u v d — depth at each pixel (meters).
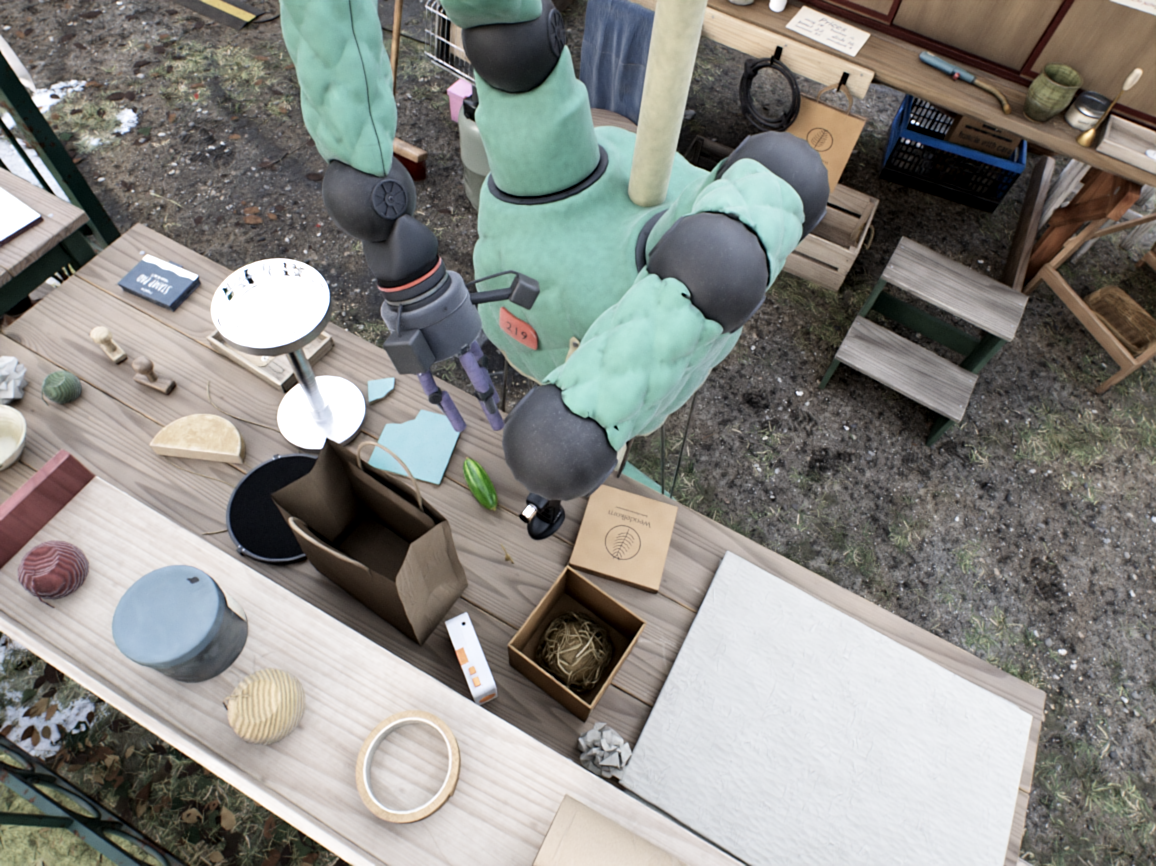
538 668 0.946
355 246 2.548
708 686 1.050
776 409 2.366
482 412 1.265
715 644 1.081
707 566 1.161
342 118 0.560
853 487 2.238
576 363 0.595
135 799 1.655
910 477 2.284
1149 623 2.110
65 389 1.170
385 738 0.680
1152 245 2.937
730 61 3.315
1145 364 2.618
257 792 0.605
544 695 1.039
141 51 2.965
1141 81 1.871
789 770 1.002
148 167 2.645
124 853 1.390
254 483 1.151
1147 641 2.081
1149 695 2.001
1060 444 2.403
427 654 1.052
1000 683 1.110
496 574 1.121
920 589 2.096
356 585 0.946
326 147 0.579
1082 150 1.885
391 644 1.054
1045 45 1.911
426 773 0.668
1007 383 2.513
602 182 0.930
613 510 1.171
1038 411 2.464
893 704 1.060
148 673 0.689
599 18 2.151
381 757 0.671
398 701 0.697
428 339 0.665
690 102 3.136
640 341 0.585
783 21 2.048
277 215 2.586
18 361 1.186
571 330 0.928
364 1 0.547
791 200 0.673
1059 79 1.886
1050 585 2.141
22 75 1.858
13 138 2.006
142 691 0.680
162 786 1.673
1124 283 2.821
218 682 0.690
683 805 0.967
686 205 0.802
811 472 2.259
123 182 2.593
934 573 2.125
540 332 0.966
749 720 1.030
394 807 0.652
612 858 0.575
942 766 1.023
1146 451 2.422
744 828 0.960
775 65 2.026
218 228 2.530
